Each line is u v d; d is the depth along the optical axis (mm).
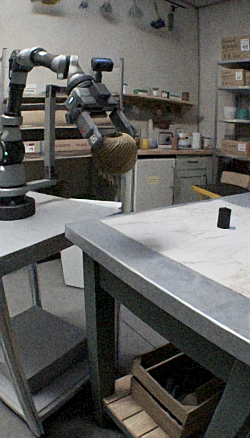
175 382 914
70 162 2893
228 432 394
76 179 2980
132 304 628
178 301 425
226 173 3103
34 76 2431
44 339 1138
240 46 2543
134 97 2974
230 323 360
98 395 877
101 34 2675
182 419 645
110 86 2918
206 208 923
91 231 701
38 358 1019
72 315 1727
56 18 2349
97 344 799
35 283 1458
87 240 651
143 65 3073
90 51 2671
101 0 2536
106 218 803
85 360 1162
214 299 421
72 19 2444
